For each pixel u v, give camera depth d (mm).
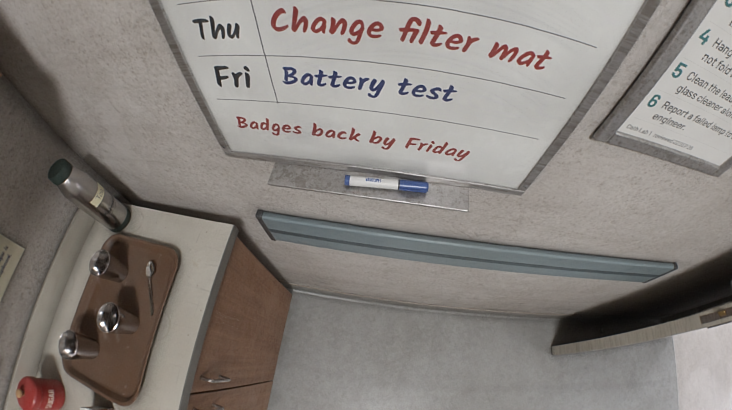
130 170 641
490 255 706
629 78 262
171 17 272
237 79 353
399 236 691
